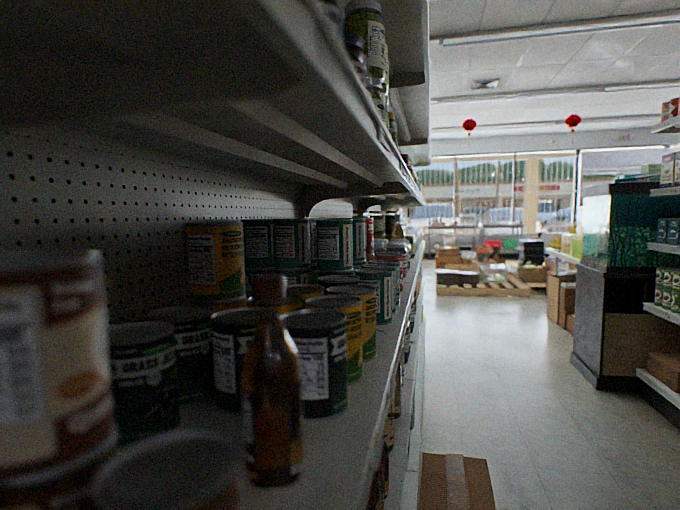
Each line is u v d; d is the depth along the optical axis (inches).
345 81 12.64
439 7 150.92
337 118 19.41
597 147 393.10
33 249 19.70
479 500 39.95
